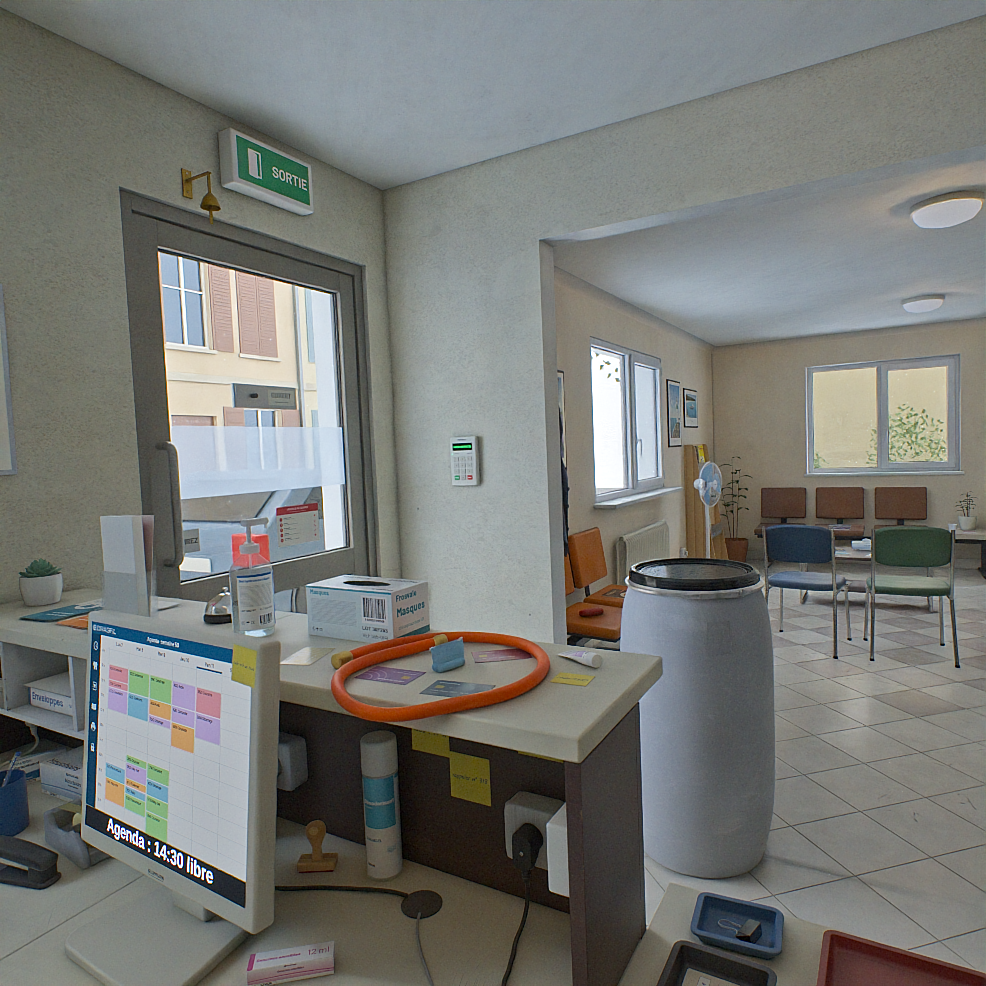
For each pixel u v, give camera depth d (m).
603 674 0.921
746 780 2.110
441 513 2.754
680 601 2.119
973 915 1.951
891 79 1.888
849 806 2.550
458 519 2.715
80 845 1.103
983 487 6.714
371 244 2.726
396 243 2.772
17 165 1.619
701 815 2.113
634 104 2.171
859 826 2.417
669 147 2.202
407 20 1.702
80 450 1.741
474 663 0.991
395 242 2.774
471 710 0.812
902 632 4.743
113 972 0.852
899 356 6.991
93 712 1.017
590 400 4.712
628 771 0.857
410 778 1.078
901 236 3.753
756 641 2.116
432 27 1.734
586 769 0.739
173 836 0.896
